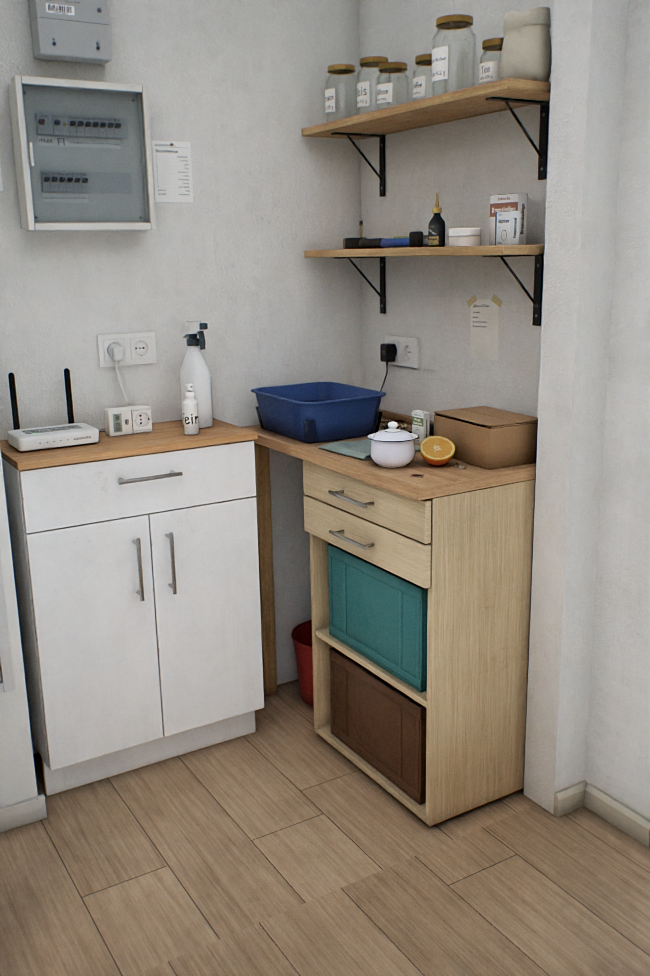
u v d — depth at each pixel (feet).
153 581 7.389
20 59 6.958
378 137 8.344
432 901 6.193
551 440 6.561
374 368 8.928
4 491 6.567
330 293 8.755
